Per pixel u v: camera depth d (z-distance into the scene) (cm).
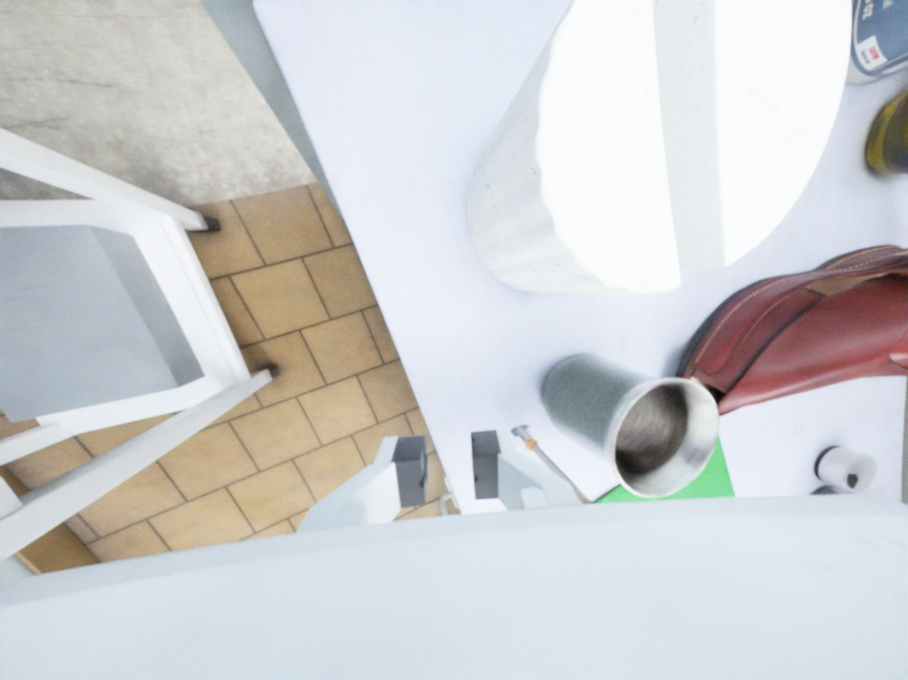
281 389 105.5
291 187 94.8
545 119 12.3
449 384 26.5
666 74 15.4
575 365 25.7
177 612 5.2
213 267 94.0
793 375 27.1
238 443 105.7
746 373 28.0
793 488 41.7
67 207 69.8
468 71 22.1
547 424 30.1
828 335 26.2
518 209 15.4
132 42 82.5
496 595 5.1
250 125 89.9
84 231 62.5
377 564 5.6
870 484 45.1
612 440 19.0
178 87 85.4
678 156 16.2
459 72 21.9
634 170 13.8
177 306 76.0
